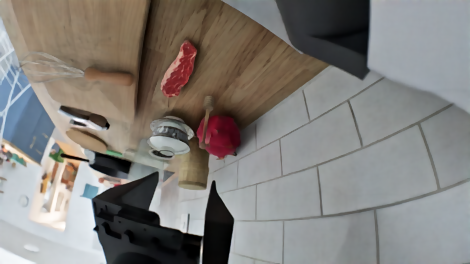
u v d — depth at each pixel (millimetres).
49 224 3641
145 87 346
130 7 179
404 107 148
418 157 123
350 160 200
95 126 441
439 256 70
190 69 288
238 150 471
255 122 434
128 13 186
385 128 166
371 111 188
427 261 78
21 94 1290
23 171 2613
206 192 576
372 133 181
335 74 255
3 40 944
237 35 239
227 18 216
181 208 772
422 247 89
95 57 246
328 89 263
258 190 351
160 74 314
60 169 4794
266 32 230
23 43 214
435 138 109
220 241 117
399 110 153
